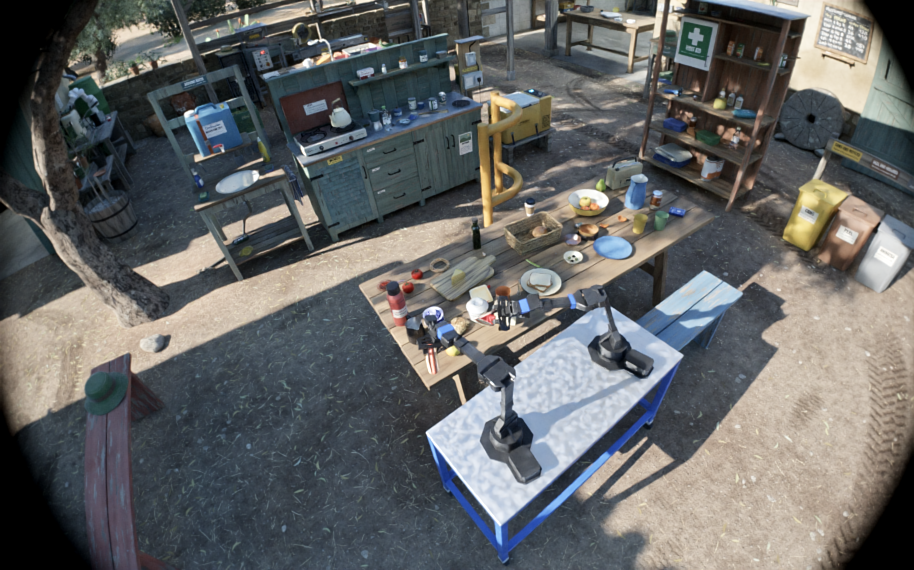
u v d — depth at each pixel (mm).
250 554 1991
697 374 2584
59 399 2783
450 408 2569
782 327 2778
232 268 3546
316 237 4049
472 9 8941
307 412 2622
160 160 5978
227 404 2701
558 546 1945
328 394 2710
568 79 6889
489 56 8294
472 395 2295
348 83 3710
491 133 3145
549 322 3012
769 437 2218
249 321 3269
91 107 5124
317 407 2644
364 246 3877
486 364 1424
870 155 2788
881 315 2741
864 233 2830
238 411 2655
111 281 3135
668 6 3415
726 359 2641
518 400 1799
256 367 2919
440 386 2690
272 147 5810
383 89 3920
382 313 2176
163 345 3127
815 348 2616
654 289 2964
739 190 3830
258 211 4522
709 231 3629
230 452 2438
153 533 2067
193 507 2186
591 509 2060
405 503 2165
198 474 2337
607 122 5479
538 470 1517
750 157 3584
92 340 3235
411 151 3853
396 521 2097
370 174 3751
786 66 3105
